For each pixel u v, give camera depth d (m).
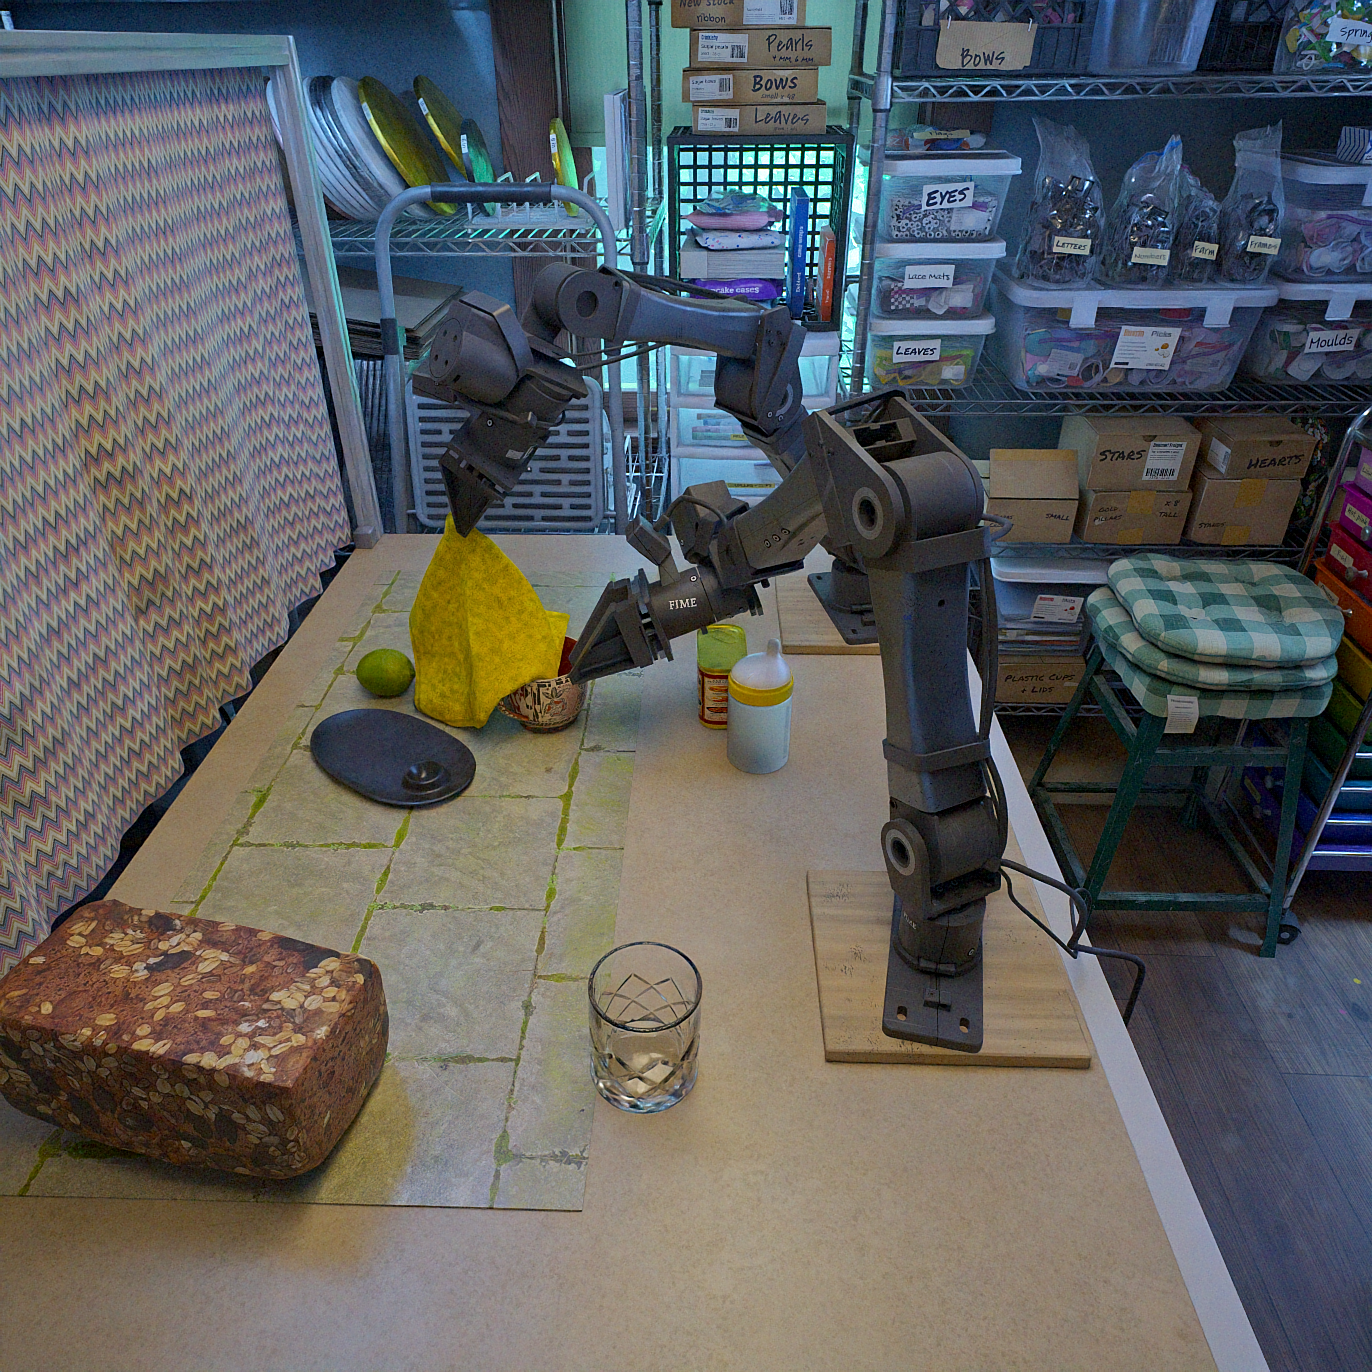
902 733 0.756
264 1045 0.642
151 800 1.043
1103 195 2.100
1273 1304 1.402
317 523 1.469
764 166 2.025
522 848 0.976
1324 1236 1.480
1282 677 1.618
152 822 1.993
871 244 1.731
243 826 1.008
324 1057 0.653
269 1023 0.658
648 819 1.014
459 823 1.008
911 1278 0.636
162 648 1.067
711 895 0.923
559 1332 0.612
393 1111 0.737
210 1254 0.653
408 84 2.055
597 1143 0.716
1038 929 0.864
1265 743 2.014
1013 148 2.062
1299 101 1.995
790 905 0.911
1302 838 1.887
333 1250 0.655
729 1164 0.701
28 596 0.856
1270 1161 1.578
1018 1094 0.746
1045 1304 0.623
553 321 0.933
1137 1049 1.754
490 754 1.106
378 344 1.827
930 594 0.716
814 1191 0.684
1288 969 1.901
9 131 0.817
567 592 1.433
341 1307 0.625
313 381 1.443
